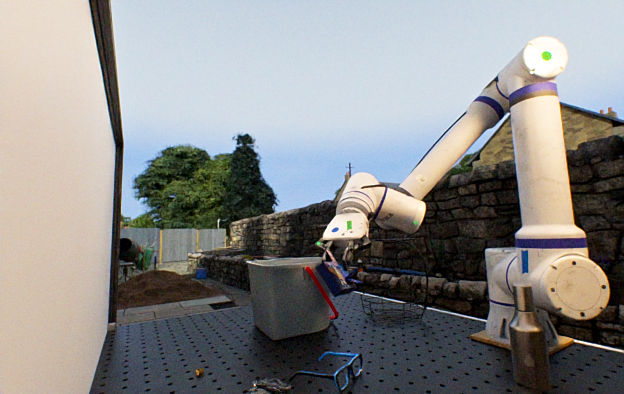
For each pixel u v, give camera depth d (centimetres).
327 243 70.8
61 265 40.8
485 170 345.1
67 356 46.9
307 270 113.5
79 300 56.0
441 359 86.8
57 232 38.0
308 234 706.9
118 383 79.4
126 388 76.5
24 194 26.2
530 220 83.1
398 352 93.1
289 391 71.0
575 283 74.5
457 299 301.7
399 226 85.4
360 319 130.5
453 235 374.7
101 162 83.6
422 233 415.5
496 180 331.9
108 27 62.0
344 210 79.5
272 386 71.9
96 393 74.5
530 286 73.1
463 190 363.8
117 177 137.9
